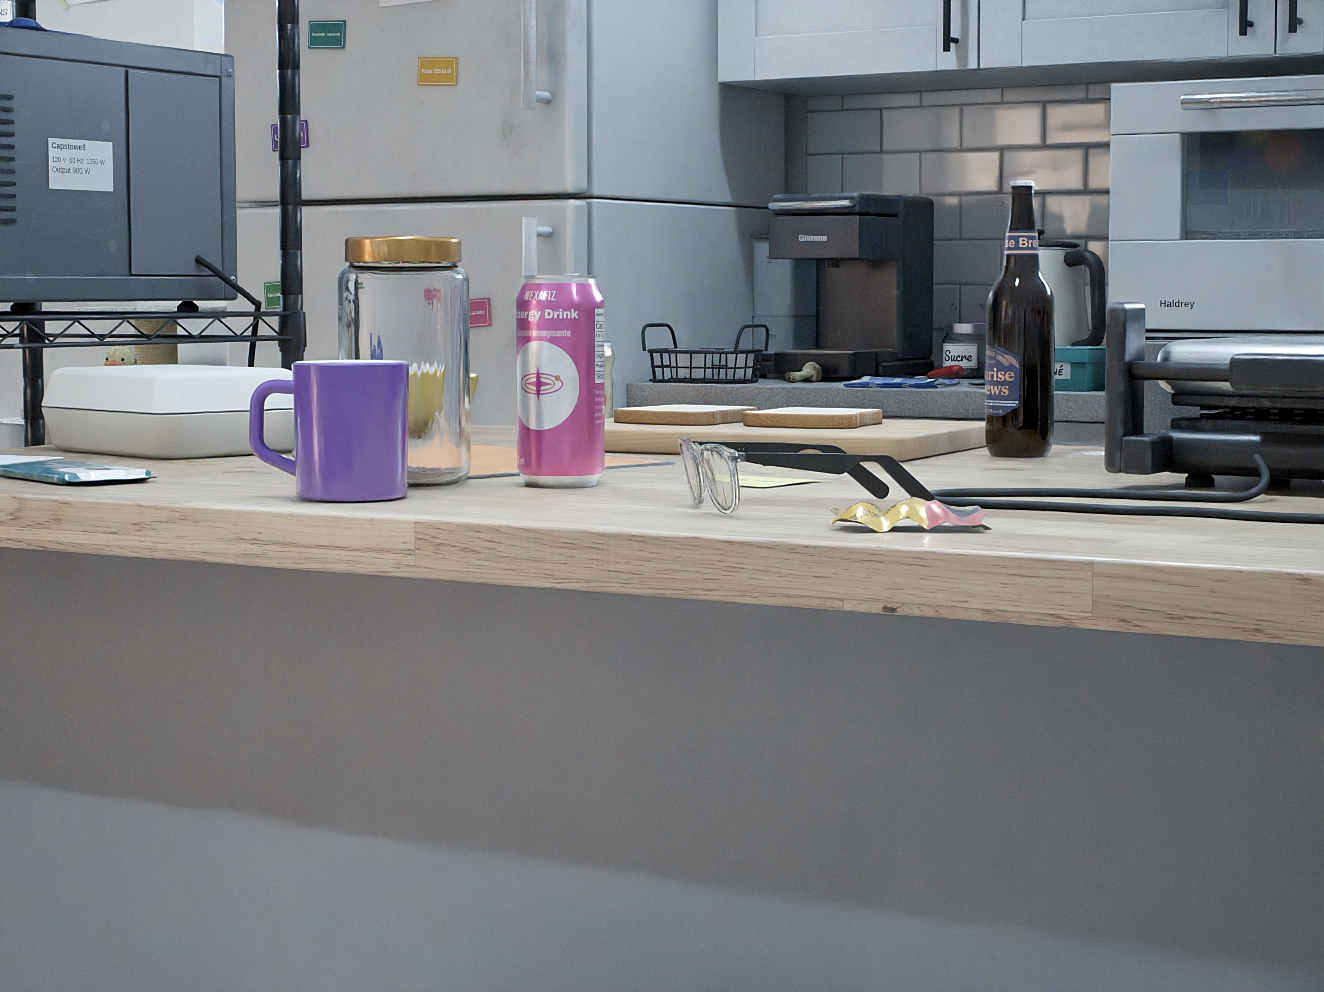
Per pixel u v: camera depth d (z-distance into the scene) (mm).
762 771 1713
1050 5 3640
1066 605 1305
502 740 1830
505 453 2072
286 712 1939
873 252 3750
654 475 1873
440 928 1875
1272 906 1526
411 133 3762
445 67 3713
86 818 2066
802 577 1388
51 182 2351
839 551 1374
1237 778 1532
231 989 1994
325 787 1924
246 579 1950
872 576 1365
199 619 1980
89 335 2818
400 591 1870
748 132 4085
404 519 1535
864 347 3888
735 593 1412
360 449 1628
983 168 4058
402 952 1896
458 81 3708
